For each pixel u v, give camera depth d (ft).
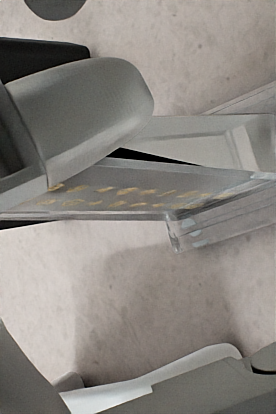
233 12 1.316
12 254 1.646
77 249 1.547
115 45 1.455
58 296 1.585
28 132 0.620
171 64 1.391
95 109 0.633
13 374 0.517
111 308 1.513
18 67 1.320
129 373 1.502
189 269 1.407
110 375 1.528
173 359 1.443
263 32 1.289
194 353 1.318
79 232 1.541
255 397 0.532
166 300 1.441
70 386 1.504
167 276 1.435
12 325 1.664
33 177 0.615
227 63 1.330
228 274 1.364
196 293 1.404
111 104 0.638
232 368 0.580
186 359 1.281
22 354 0.546
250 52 1.305
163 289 1.442
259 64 1.298
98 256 1.520
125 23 1.438
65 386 1.485
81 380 1.555
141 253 1.463
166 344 1.449
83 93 0.634
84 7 1.487
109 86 0.643
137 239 1.465
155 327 1.459
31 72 1.346
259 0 1.288
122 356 1.508
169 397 0.564
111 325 1.516
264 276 1.326
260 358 0.583
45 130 0.620
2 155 0.656
